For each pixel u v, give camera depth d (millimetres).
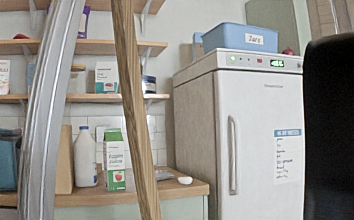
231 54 1086
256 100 1107
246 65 1105
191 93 1332
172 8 1702
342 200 53
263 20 1687
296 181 1151
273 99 1136
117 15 552
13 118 1340
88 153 1040
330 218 56
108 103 1530
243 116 1080
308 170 62
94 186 1043
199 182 1093
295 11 1399
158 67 1642
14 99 1184
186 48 1710
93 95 1280
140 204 586
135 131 562
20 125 1351
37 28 1423
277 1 1535
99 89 1341
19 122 1350
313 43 69
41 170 380
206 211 1052
